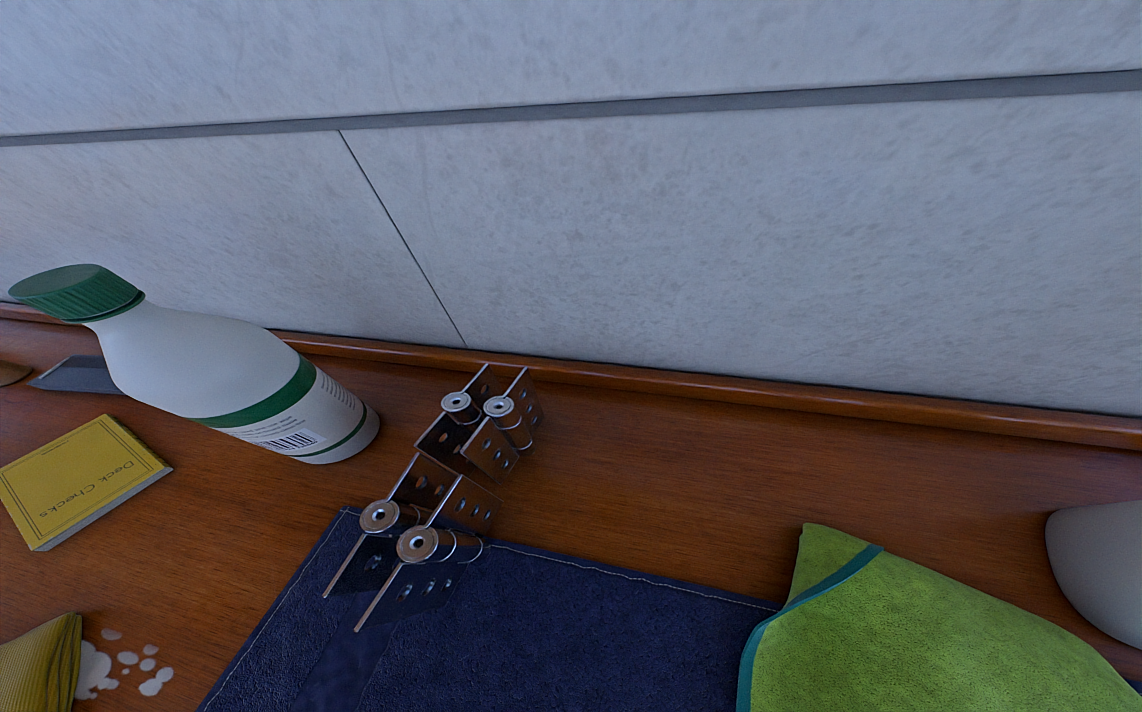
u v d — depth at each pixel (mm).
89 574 261
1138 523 187
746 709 175
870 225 166
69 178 250
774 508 252
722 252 196
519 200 192
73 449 336
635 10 115
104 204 269
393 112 160
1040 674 166
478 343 346
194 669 215
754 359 279
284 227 251
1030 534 228
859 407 278
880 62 114
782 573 224
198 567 257
